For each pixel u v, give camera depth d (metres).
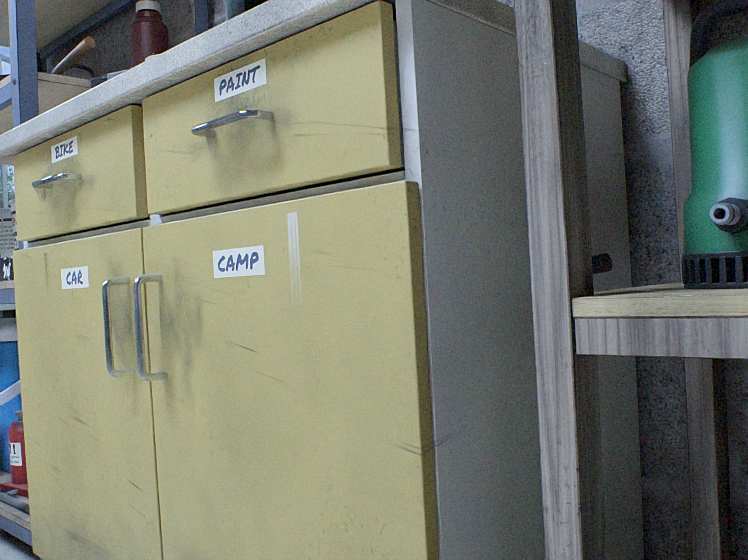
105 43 1.918
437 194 0.622
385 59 0.608
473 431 0.649
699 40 0.609
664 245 0.922
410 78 0.610
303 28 0.676
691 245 0.588
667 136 0.912
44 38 2.028
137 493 0.925
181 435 0.845
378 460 0.627
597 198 0.864
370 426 0.632
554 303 0.564
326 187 0.686
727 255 0.552
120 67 1.864
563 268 0.558
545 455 0.575
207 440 0.807
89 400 1.008
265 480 0.738
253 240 0.734
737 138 0.553
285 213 0.698
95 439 1.001
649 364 0.941
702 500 0.831
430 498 0.600
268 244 0.718
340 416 0.657
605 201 0.881
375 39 0.611
